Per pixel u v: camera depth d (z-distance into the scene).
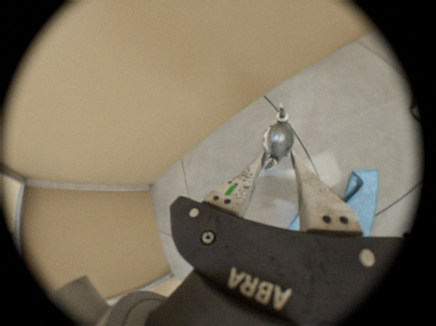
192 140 0.368
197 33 0.084
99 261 0.217
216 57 0.129
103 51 0.052
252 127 0.258
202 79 0.167
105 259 0.252
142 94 0.152
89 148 0.192
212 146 0.350
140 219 0.584
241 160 0.271
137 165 0.404
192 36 0.087
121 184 0.565
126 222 0.495
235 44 0.108
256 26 0.075
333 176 0.116
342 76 0.079
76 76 0.051
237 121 0.293
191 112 0.244
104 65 0.070
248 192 0.069
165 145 0.342
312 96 0.147
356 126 0.078
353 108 0.078
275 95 0.215
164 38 0.079
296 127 0.180
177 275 0.426
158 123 0.240
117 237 0.393
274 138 0.103
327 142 0.130
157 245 0.560
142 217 0.603
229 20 0.068
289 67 0.151
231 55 0.128
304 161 0.164
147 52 0.088
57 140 0.097
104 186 0.466
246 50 0.119
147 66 0.109
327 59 0.094
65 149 0.134
